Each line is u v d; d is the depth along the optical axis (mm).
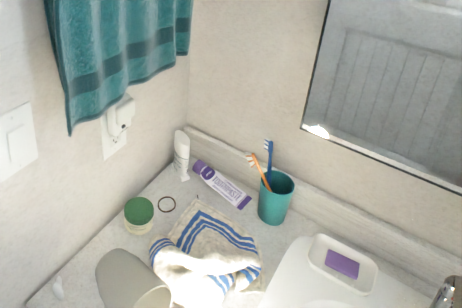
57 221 774
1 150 604
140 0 643
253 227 909
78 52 565
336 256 816
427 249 779
